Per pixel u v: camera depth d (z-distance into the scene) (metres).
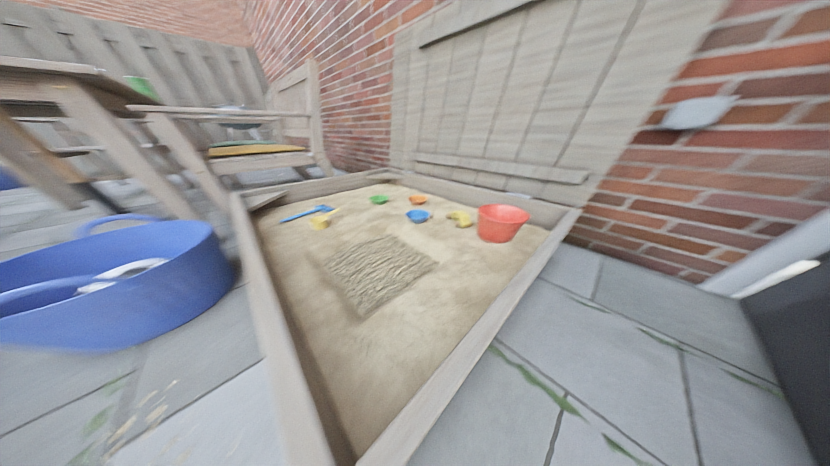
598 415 0.311
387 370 0.273
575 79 0.499
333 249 0.591
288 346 0.216
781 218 0.427
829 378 0.301
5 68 0.388
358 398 0.246
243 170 0.782
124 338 0.389
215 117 0.966
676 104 0.458
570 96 0.516
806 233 0.407
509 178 0.698
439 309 0.367
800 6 0.331
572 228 0.736
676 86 0.448
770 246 0.448
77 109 0.461
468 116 0.736
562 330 0.442
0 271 0.386
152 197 1.338
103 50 1.818
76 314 0.316
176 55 2.089
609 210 0.633
